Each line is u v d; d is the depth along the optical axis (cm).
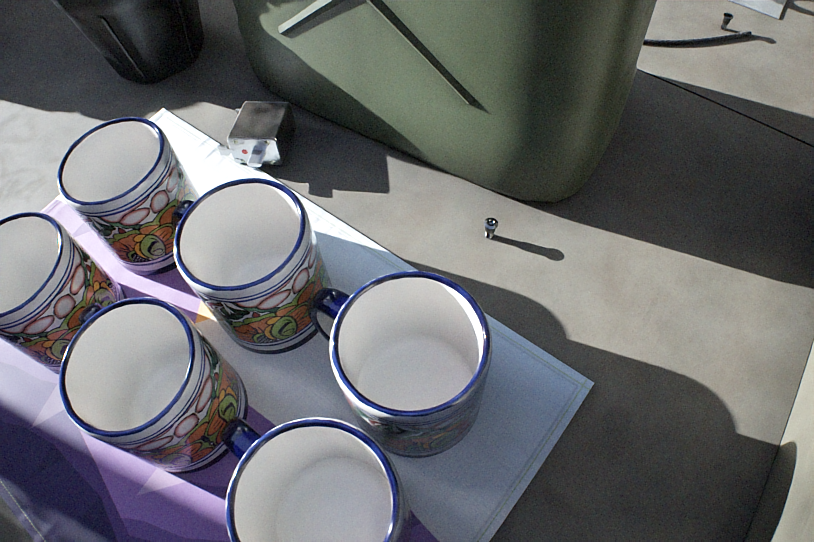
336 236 43.5
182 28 51.9
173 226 39.8
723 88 50.5
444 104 39.5
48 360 36.1
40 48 60.9
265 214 37.8
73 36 61.5
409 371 36.8
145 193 36.0
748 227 42.2
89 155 39.3
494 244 42.7
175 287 42.0
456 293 30.3
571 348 38.0
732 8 57.2
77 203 35.0
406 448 32.1
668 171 45.5
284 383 37.6
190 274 31.5
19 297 38.5
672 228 42.5
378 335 35.7
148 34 49.5
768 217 42.6
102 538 32.6
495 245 42.6
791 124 47.8
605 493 32.9
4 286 36.9
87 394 30.5
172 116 52.0
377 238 43.6
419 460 34.5
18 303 38.4
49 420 36.8
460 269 41.7
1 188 49.3
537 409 35.7
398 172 46.9
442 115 40.4
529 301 40.1
